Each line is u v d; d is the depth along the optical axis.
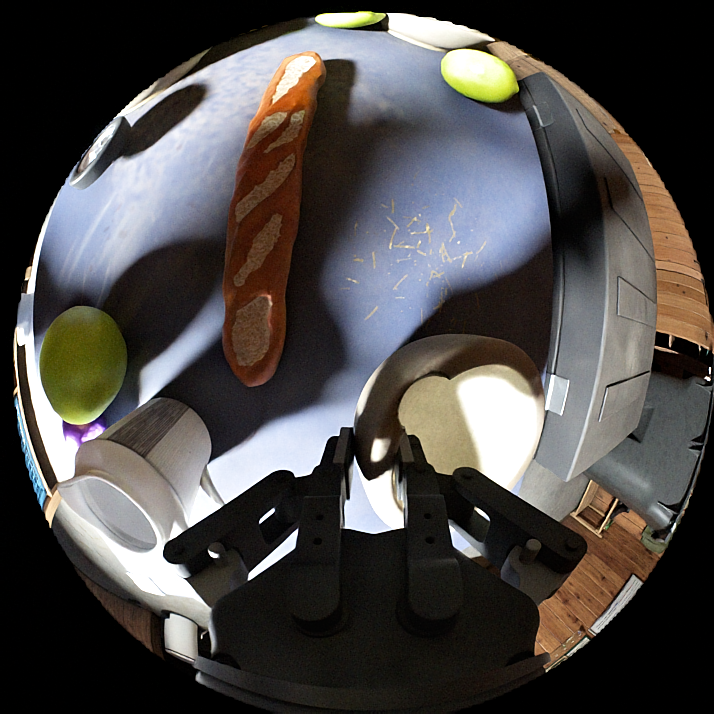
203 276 0.134
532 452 0.145
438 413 0.187
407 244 0.165
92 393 0.085
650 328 0.404
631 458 0.703
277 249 0.121
